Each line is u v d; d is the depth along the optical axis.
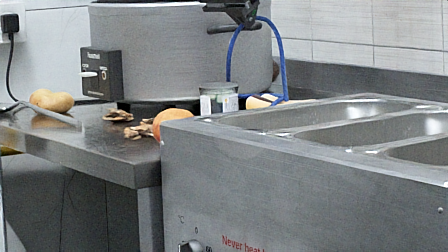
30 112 2.260
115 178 1.731
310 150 1.365
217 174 1.527
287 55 2.484
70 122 2.050
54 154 1.920
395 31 2.161
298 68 2.417
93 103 2.344
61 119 2.075
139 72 2.119
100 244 2.573
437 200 1.149
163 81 2.103
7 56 2.437
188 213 1.604
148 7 2.093
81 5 2.507
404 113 1.593
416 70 2.118
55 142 1.911
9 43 2.401
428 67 2.087
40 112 2.139
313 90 2.362
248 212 1.468
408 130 1.587
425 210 1.166
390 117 1.573
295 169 1.369
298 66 2.416
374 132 1.559
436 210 1.151
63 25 2.491
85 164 1.818
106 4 2.158
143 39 2.107
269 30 2.202
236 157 1.482
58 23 2.486
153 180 1.692
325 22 2.354
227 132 1.530
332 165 1.303
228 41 2.105
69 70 2.506
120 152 1.771
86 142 1.879
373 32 2.220
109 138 1.906
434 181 1.154
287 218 1.392
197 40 2.089
